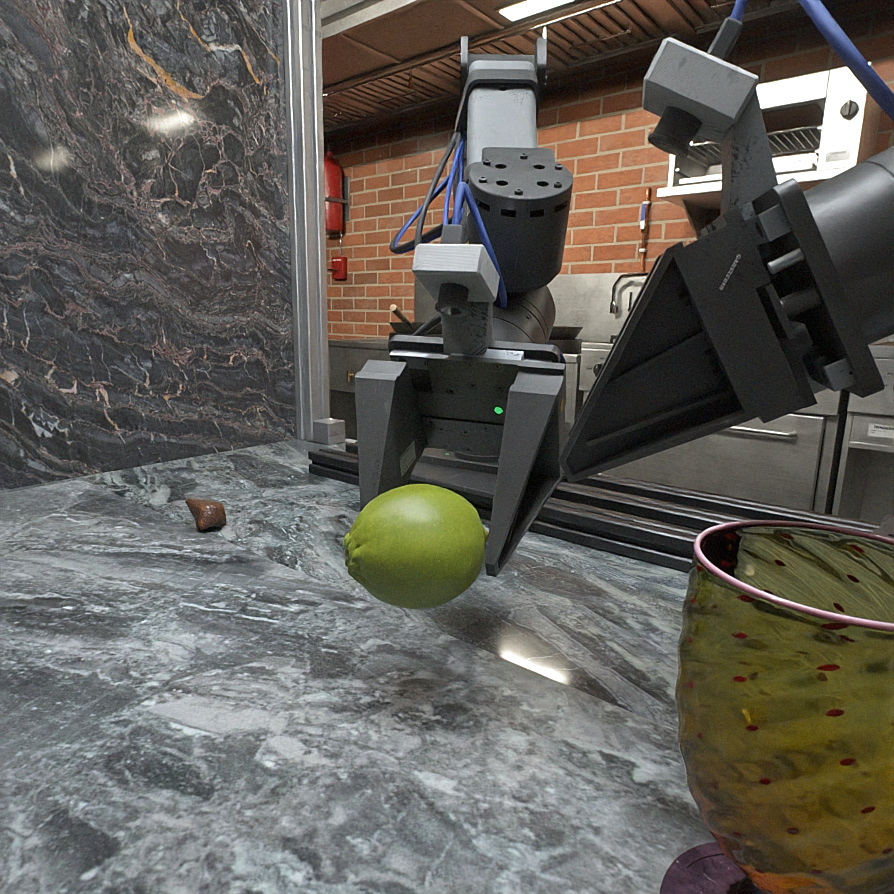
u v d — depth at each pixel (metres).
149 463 0.837
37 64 0.675
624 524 0.541
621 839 0.247
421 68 2.825
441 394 0.361
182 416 0.864
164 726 0.308
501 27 2.395
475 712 0.324
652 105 0.238
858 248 0.201
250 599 0.446
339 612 0.429
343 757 0.289
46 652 0.372
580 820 0.256
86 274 0.743
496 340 0.360
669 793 0.271
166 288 0.821
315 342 0.980
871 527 0.544
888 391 1.622
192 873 0.228
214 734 0.303
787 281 0.221
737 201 0.223
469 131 0.525
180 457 0.871
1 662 0.361
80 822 0.250
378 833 0.247
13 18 0.652
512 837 0.247
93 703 0.325
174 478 0.771
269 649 0.381
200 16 0.805
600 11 2.280
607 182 2.811
